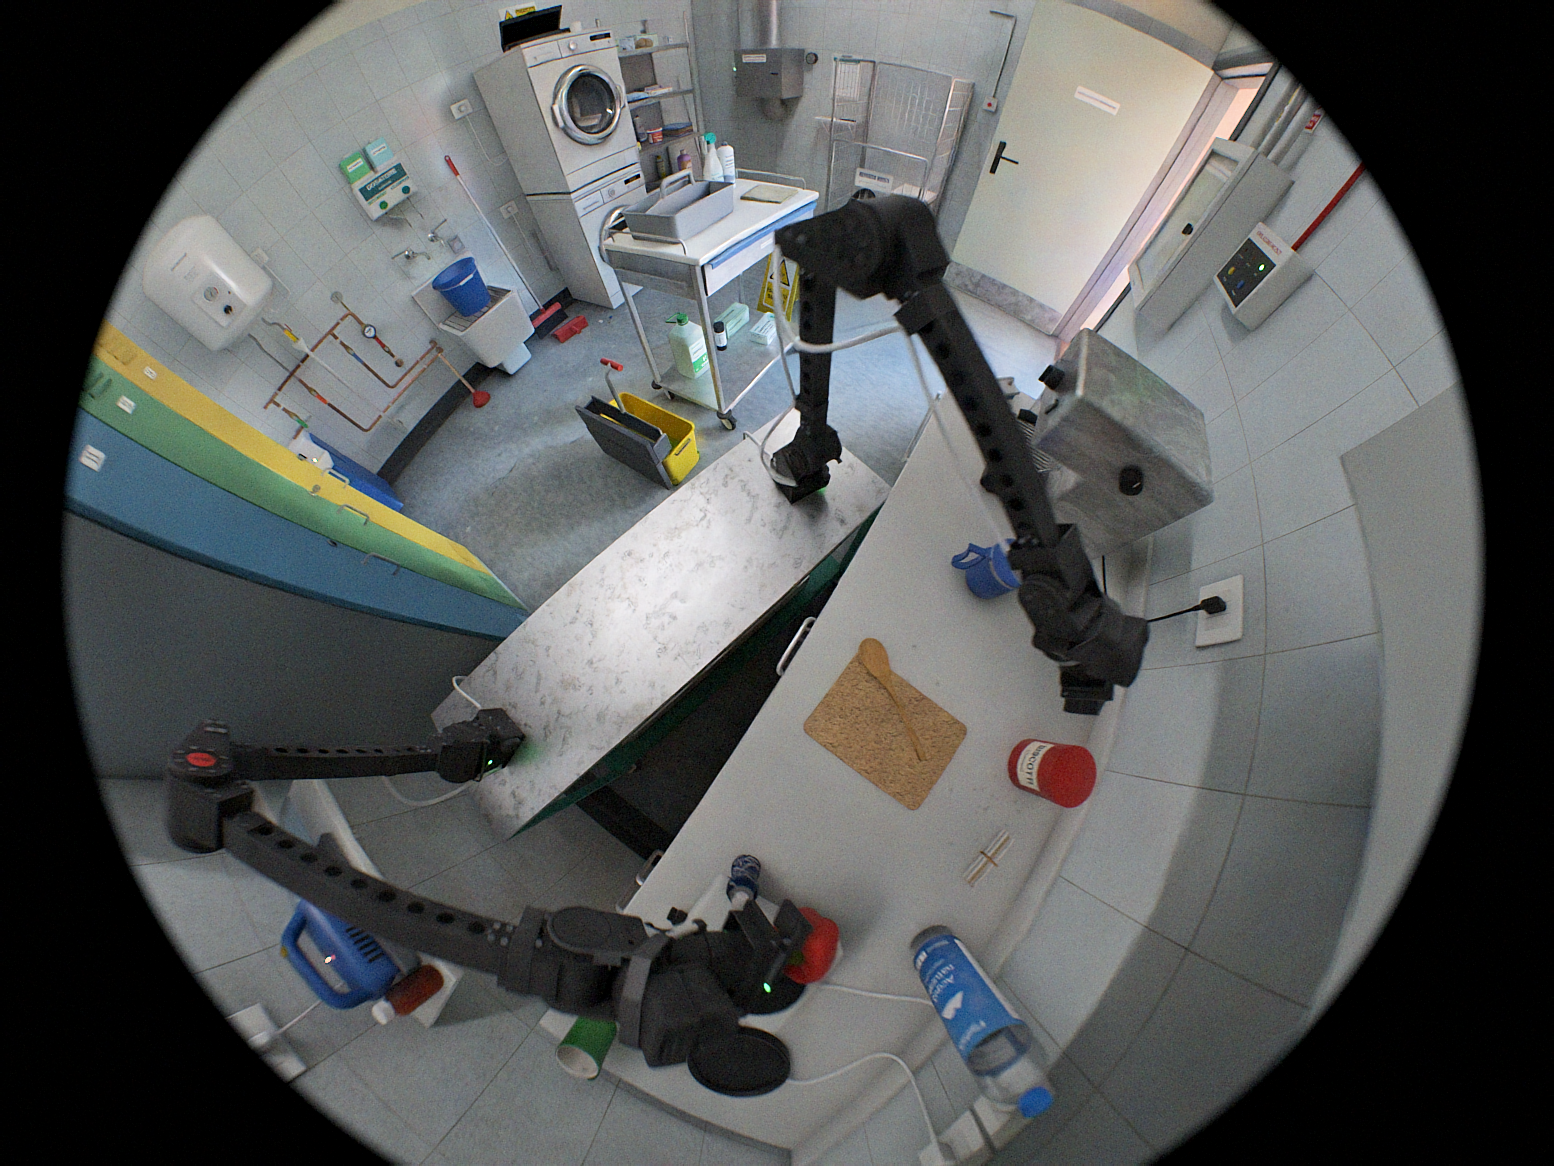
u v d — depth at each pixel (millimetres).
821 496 766
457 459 1813
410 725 706
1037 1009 242
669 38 1099
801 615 1492
